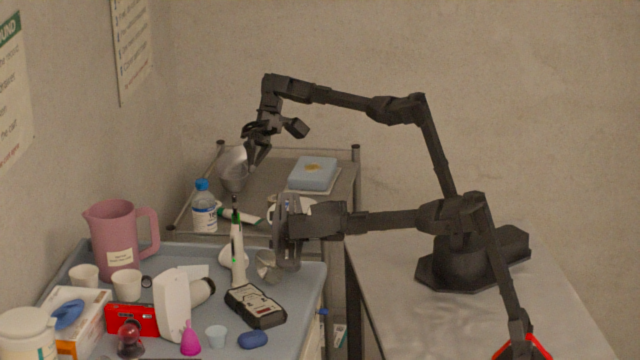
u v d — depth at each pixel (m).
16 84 2.673
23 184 2.752
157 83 3.719
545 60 3.717
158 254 2.995
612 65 3.692
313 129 3.921
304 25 3.783
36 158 2.821
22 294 2.765
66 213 3.022
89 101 3.151
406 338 2.808
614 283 3.990
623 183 3.843
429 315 2.892
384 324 2.864
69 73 3.004
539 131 3.813
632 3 3.604
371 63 3.802
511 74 3.751
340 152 3.940
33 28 2.768
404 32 3.746
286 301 2.790
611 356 2.711
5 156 2.631
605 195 3.868
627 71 3.692
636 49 3.660
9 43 2.625
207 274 2.891
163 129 3.800
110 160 3.329
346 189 3.682
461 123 3.840
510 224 3.280
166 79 3.808
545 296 2.949
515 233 3.119
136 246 2.874
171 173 3.903
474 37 3.720
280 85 2.977
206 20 3.821
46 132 2.875
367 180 3.966
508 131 3.828
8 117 2.638
